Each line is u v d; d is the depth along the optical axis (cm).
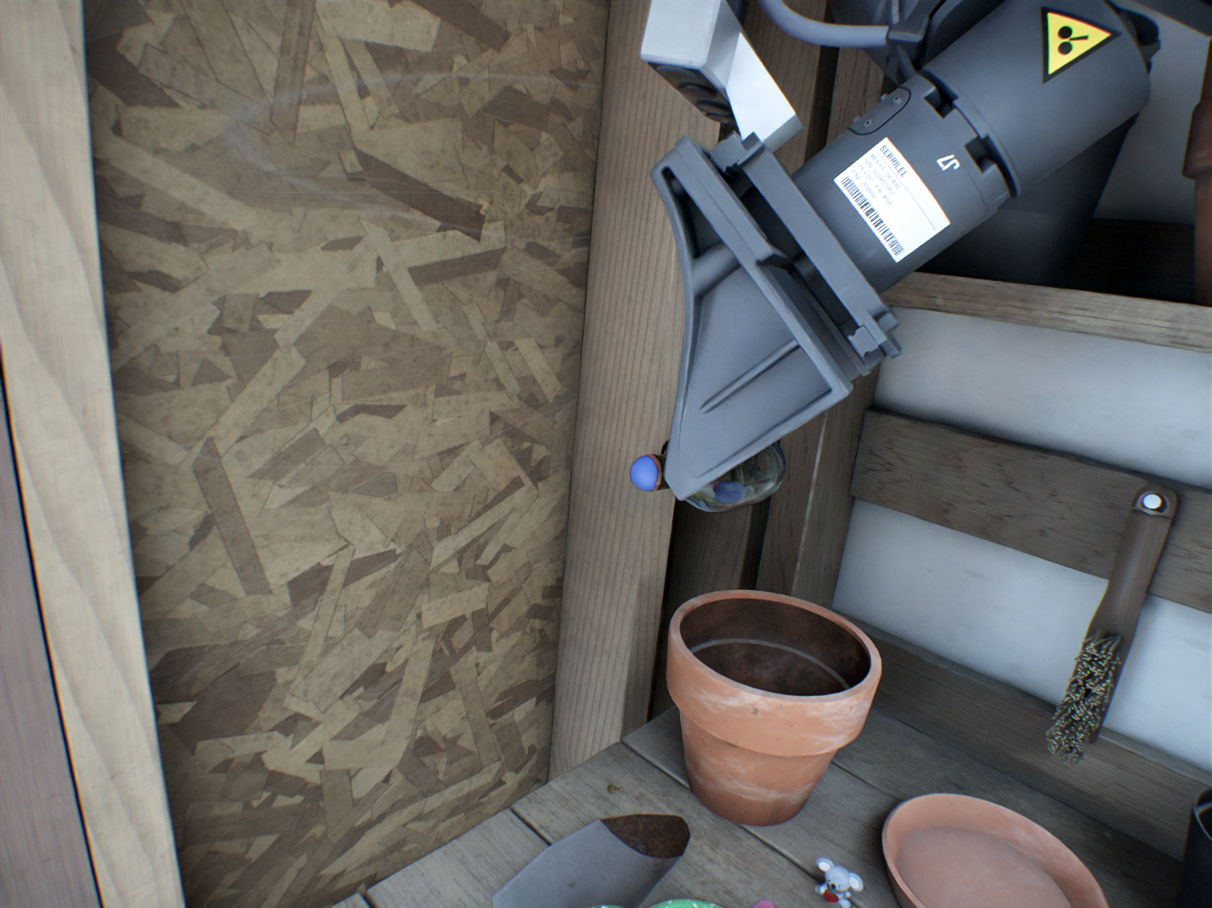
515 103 49.5
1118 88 20.9
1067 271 41.4
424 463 52.4
